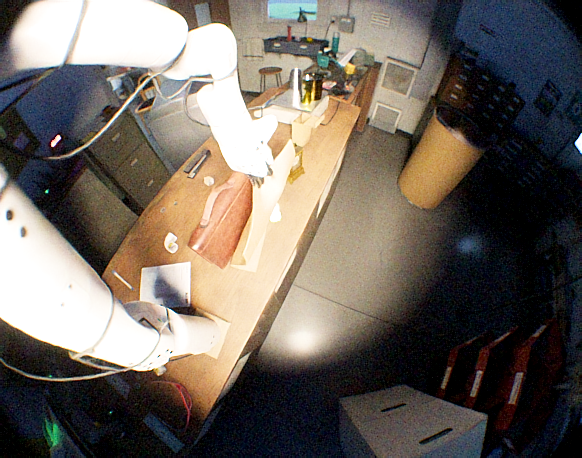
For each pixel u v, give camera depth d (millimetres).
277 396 1071
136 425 303
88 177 1001
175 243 632
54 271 68
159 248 621
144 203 1635
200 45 156
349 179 1963
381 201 1837
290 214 687
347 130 929
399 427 527
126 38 73
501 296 1307
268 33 1827
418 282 1452
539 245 1434
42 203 785
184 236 645
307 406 1033
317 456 810
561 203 1069
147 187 1604
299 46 1638
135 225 665
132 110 3092
